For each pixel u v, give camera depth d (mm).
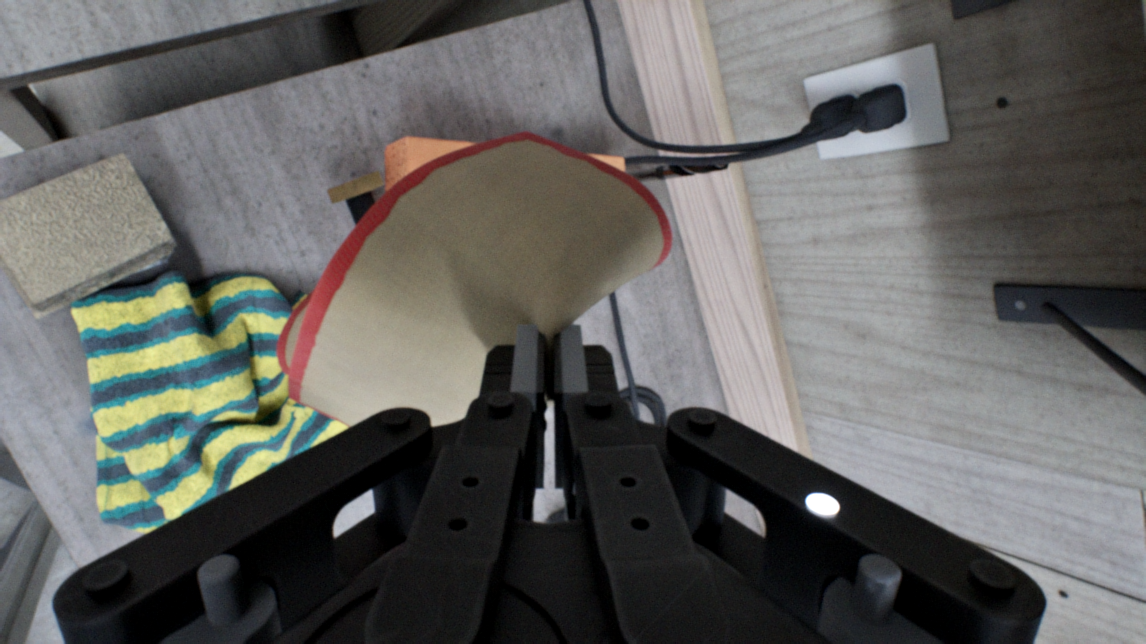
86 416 505
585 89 702
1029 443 555
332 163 581
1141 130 416
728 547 122
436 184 183
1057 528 564
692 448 116
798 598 105
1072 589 575
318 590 107
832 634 91
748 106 651
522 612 83
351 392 232
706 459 114
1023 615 82
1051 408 529
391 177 587
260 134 551
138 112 1112
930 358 598
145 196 463
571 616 83
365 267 176
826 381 710
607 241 173
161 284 495
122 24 548
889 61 519
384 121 600
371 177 539
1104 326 472
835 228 625
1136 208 433
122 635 83
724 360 804
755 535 124
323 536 105
